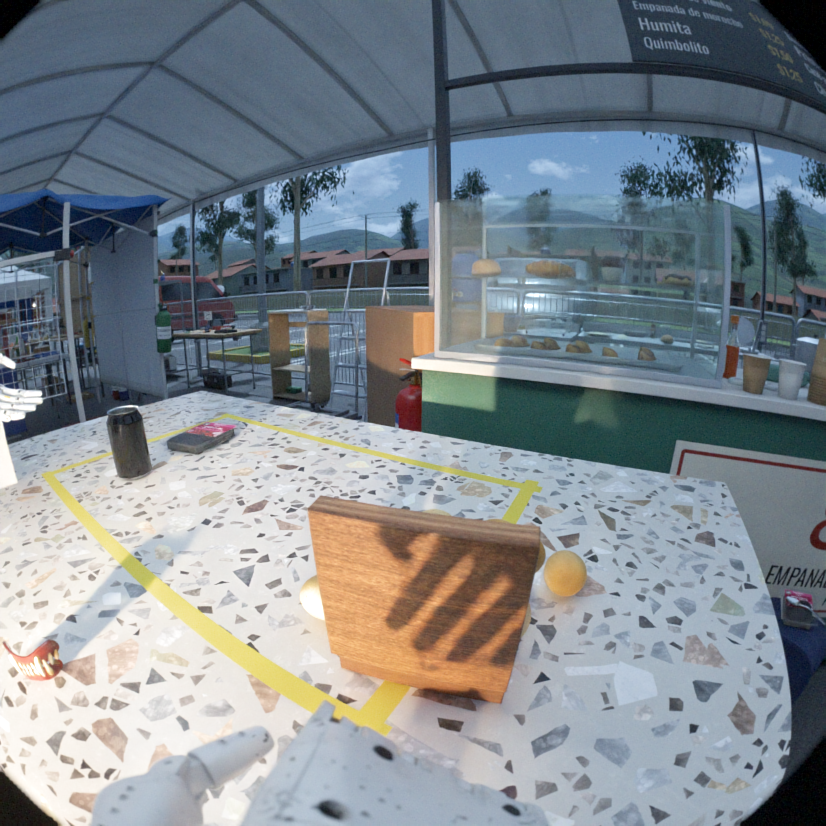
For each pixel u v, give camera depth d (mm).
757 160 1896
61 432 811
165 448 738
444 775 79
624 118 2462
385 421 2289
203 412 991
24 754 115
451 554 199
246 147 3810
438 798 63
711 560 369
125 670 243
